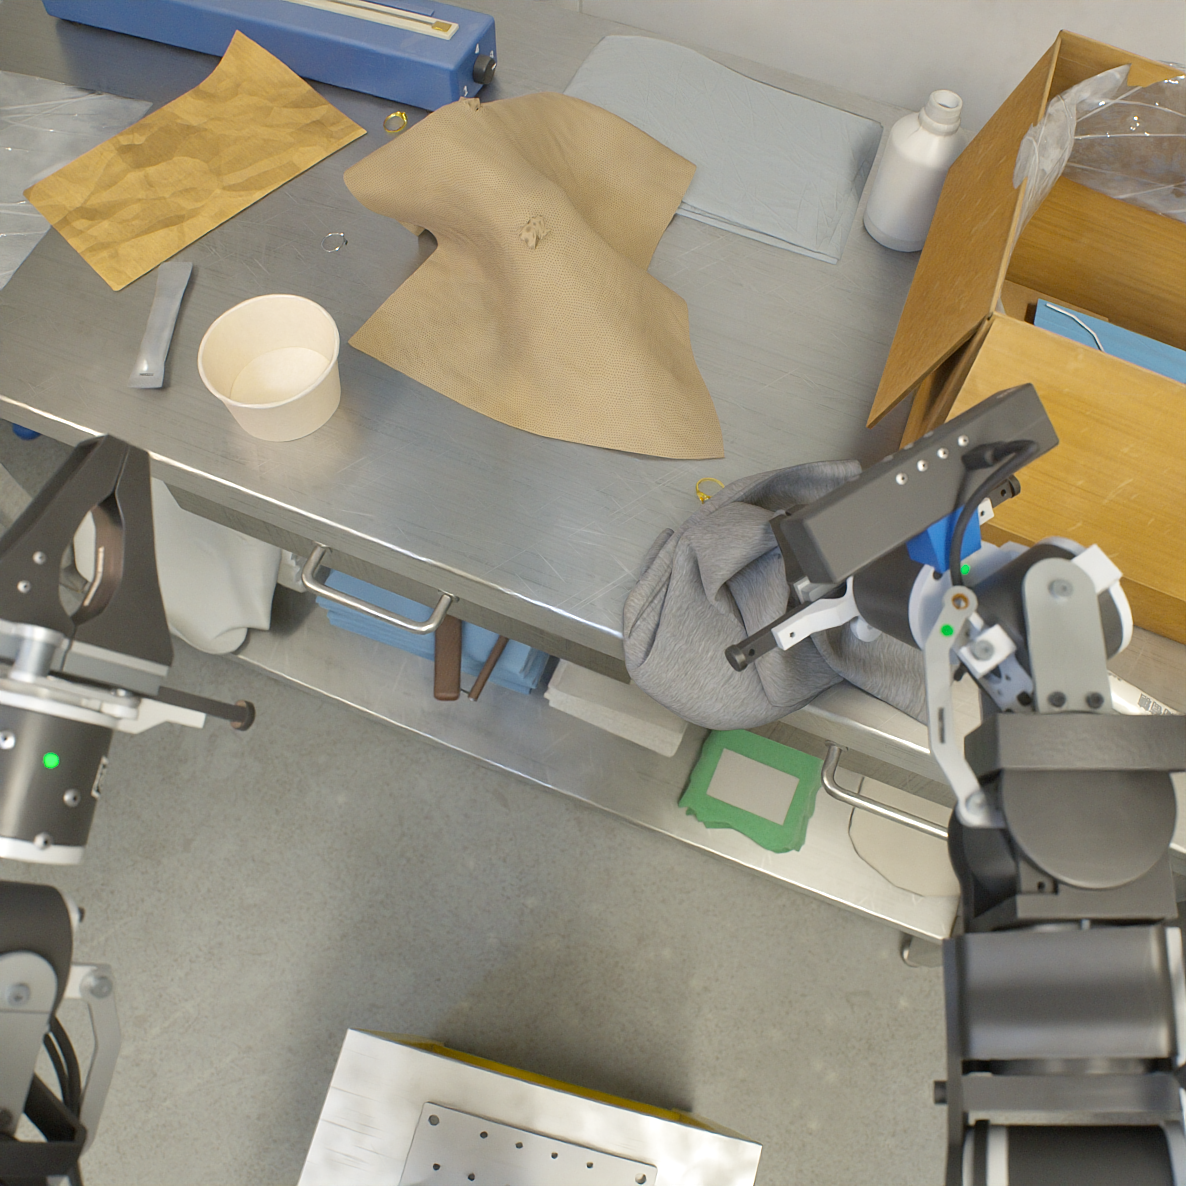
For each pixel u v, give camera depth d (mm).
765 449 702
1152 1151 299
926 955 1230
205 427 696
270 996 1287
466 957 1318
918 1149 1233
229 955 1306
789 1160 1226
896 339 624
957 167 674
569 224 657
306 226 774
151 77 847
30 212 777
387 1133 810
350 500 676
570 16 891
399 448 693
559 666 1210
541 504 679
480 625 813
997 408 414
